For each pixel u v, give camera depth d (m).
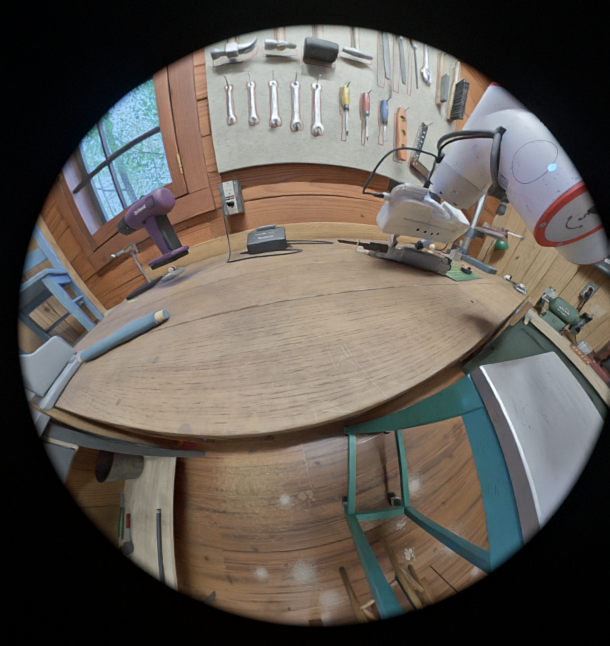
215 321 0.121
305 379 0.079
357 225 0.488
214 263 0.325
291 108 0.130
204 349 0.094
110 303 0.300
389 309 0.130
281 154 0.241
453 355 0.084
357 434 0.667
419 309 0.131
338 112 0.152
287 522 0.296
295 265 0.236
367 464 0.528
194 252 0.381
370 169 0.313
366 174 0.346
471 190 0.068
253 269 0.233
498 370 0.062
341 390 0.073
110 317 0.153
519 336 0.385
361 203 0.435
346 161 0.288
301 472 0.511
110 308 0.312
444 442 0.522
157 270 0.350
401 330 0.108
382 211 0.166
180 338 0.102
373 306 0.134
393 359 0.087
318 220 0.462
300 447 0.619
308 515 0.332
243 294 0.159
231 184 0.261
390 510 0.248
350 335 0.105
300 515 0.330
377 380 0.076
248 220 0.394
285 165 0.287
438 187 0.096
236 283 0.188
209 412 0.058
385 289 0.163
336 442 0.640
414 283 0.183
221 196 0.276
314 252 0.308
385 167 0.306
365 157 0.278
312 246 0.369
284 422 0.060
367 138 0.211
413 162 0.274
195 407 0.059
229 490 0.379
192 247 0.365
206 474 0.413
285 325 0.115
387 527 0.243
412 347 0.093
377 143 0.236
